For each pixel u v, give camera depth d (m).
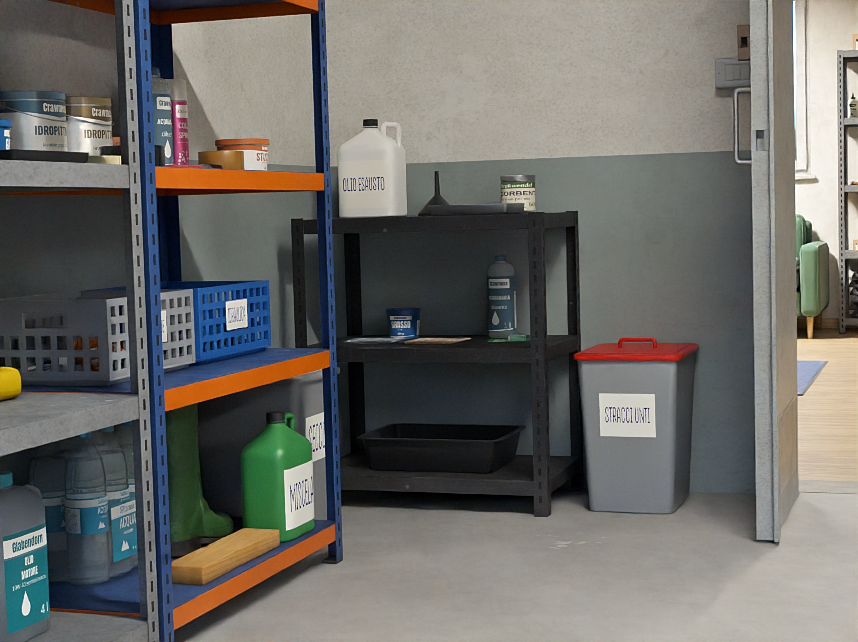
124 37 2.769
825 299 9.781
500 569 3.616
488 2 4.612
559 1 4.543
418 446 4.395
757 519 3.819
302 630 3.131
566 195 4.579
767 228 3.757
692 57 4.431
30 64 3.288
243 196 4.275
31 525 2.749
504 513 4.284
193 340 3.328
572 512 4.272
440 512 4.324
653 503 4.211
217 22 4.130
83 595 3.065
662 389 4.163
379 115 4.751
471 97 4.652
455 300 4.715
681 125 4.456
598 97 4.527
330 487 3.749
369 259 4.796
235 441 3.878
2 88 3.191
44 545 2.790
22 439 2.464
